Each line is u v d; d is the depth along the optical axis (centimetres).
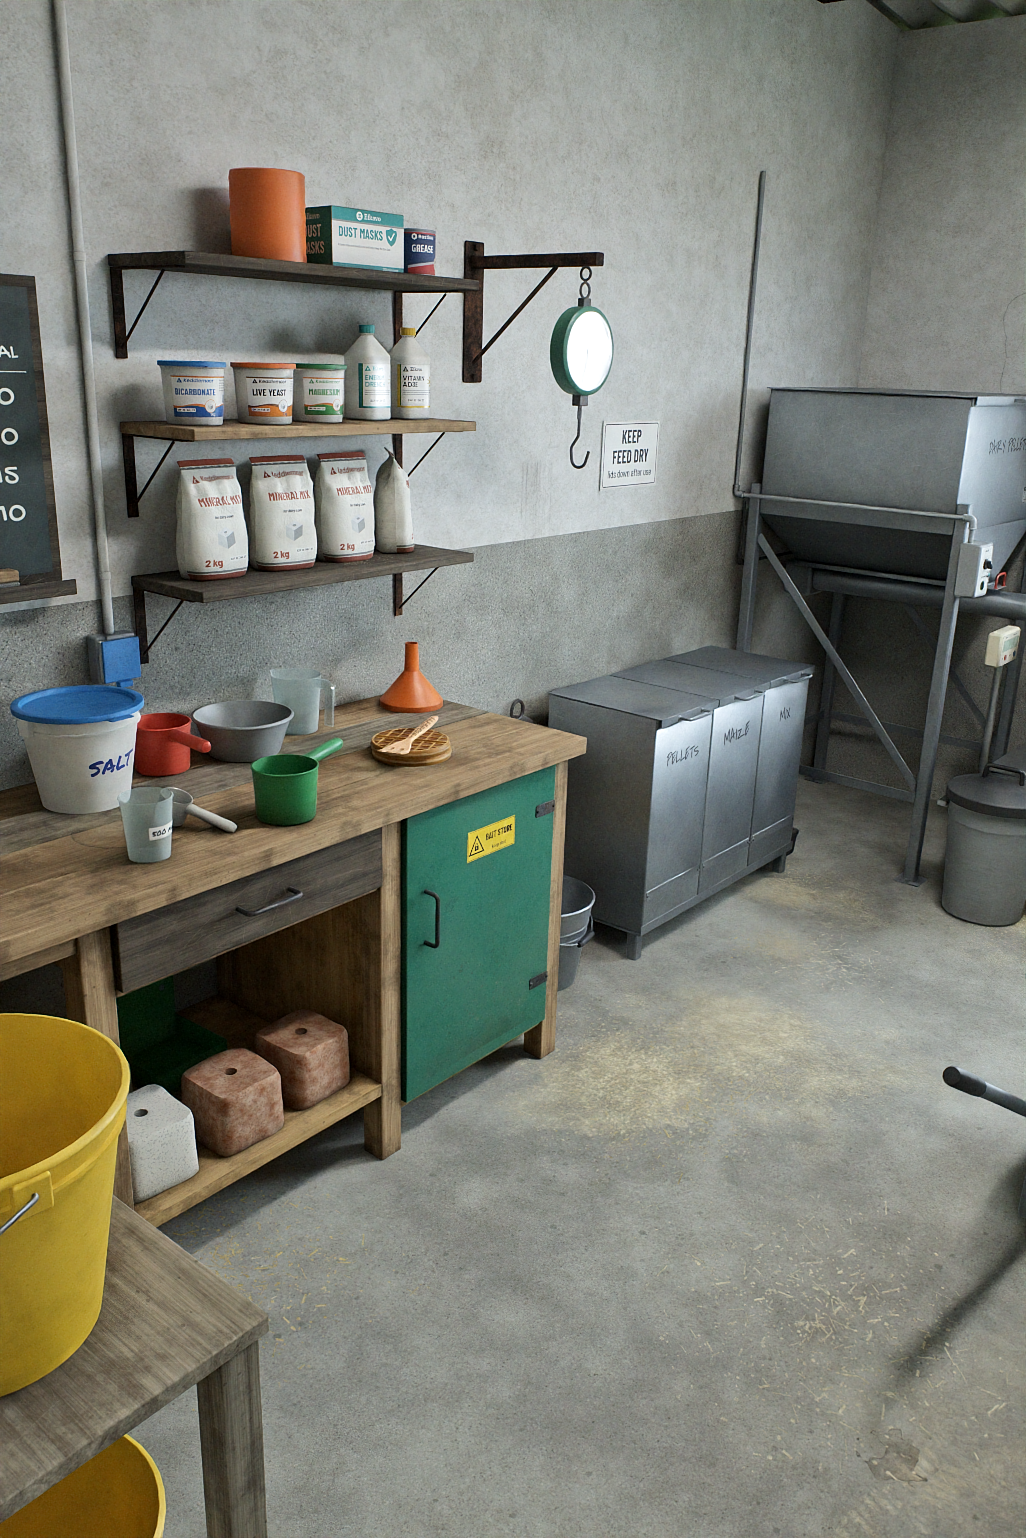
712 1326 226.3
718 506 427.7
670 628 421.9
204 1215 250.9
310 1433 201.2
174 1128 225.6
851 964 365.4
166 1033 276.0
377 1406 206.8
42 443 230.9
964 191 446.5
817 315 450.5
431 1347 219.4
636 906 358.5
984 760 421.3
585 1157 273.1
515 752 275.1
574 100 323.9
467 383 317.4
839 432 404.9
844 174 441.9
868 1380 215.4
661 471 395.5
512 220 316.3
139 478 250.3
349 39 265.0
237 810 235.3
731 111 379.5
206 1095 236.0
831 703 515.9
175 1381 109.0
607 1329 224.8
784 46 393.6
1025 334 444.4
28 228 221.2
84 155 226.0
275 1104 243.3
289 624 289.9
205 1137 239.0
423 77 283.0
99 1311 116.1
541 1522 187.1
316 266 241.7
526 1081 301.0
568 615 374.7
